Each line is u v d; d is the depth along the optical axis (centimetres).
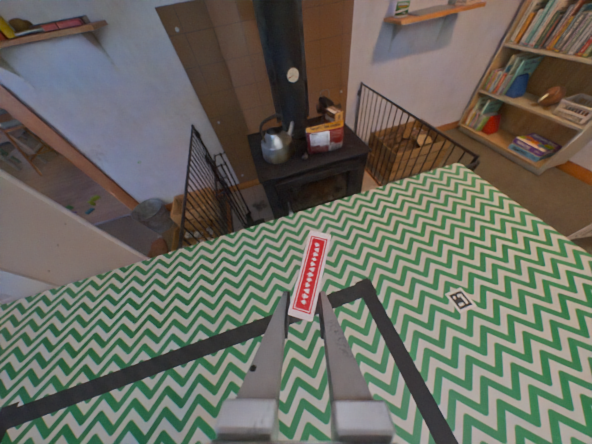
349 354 11.3
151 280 55.6
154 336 46.4
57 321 51.3
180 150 156.1
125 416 38.0
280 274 52.3
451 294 44.7
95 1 93.5
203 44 112.5
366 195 66.1
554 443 30.3
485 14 148.1
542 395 33.6
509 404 33.3
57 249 85.0
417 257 50.9
